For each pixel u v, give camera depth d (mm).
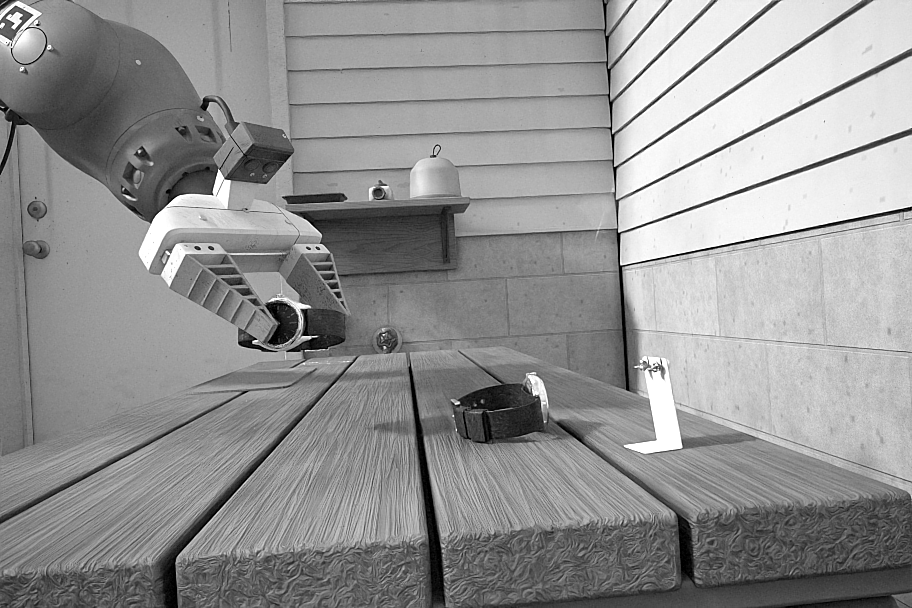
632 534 275
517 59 2284
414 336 2249
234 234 494
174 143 515
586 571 273
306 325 473
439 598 276
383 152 2245
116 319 2323
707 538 278
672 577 276
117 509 331
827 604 292
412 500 317
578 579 273
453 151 2265
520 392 499
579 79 2305
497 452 409
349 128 2234
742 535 279
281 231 534
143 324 2330
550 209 2292
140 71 535
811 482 307
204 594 260
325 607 264
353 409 626
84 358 2312
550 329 2289
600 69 2315
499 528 272
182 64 2351
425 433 487
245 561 262
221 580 261
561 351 2292
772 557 280
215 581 261
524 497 311
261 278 2365
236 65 2366
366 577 266
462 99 2275
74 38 502
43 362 2301
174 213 465
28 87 501
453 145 2267
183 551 265
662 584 276
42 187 2307
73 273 2312
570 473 349
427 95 2256
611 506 290
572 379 761
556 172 2297
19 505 350
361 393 746
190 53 2354
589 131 2311
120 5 2335
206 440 508
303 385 868
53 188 2310
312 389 815
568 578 272
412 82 2257
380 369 1040
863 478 309
